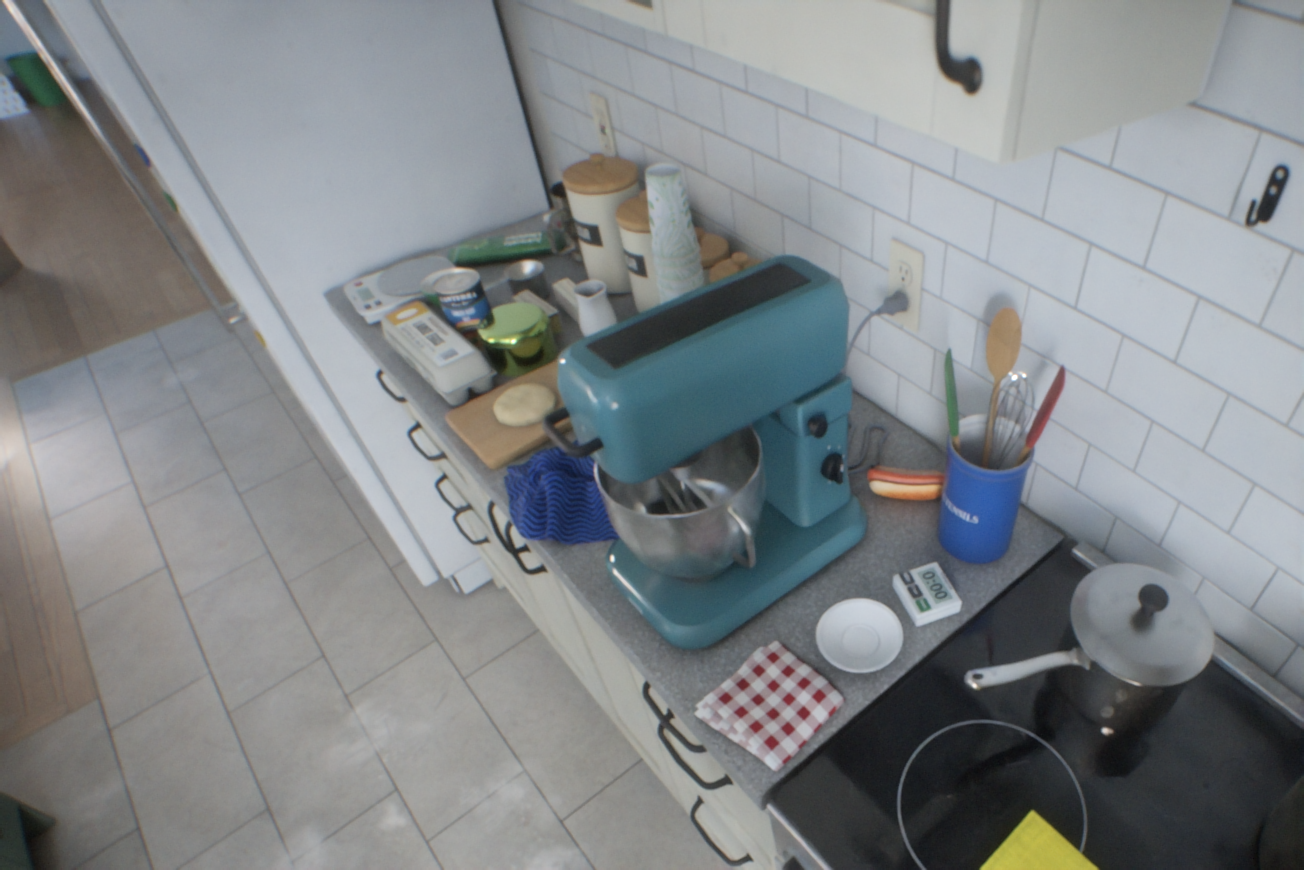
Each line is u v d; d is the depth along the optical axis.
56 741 1.799
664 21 0.637
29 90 4.543
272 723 1.867
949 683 0.899
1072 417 0.943
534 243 1.482
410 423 1.719
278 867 1.646
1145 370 0.824
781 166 1.074
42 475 2.398
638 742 1.636
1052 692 0.899
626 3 0.659
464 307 1.217
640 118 1.265
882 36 0.486
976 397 1.052
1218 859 0.783
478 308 1.234
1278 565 0.832
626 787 1.819
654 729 1.333
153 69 1.063
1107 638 0.801
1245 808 0.820
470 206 1.533
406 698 1.934
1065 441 0.975
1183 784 0.835
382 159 1.363
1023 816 0.803
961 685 0.899
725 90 1.067
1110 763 0.846
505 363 1.223
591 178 1.263
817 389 0.865
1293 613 0.851
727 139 1.129
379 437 1.682
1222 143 0.631
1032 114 0.471
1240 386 0.749
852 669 0.886
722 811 1.261
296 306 1.401
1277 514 0.798
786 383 0.797
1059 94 0.478
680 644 0.892
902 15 0.466
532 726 1.904
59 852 1.630
